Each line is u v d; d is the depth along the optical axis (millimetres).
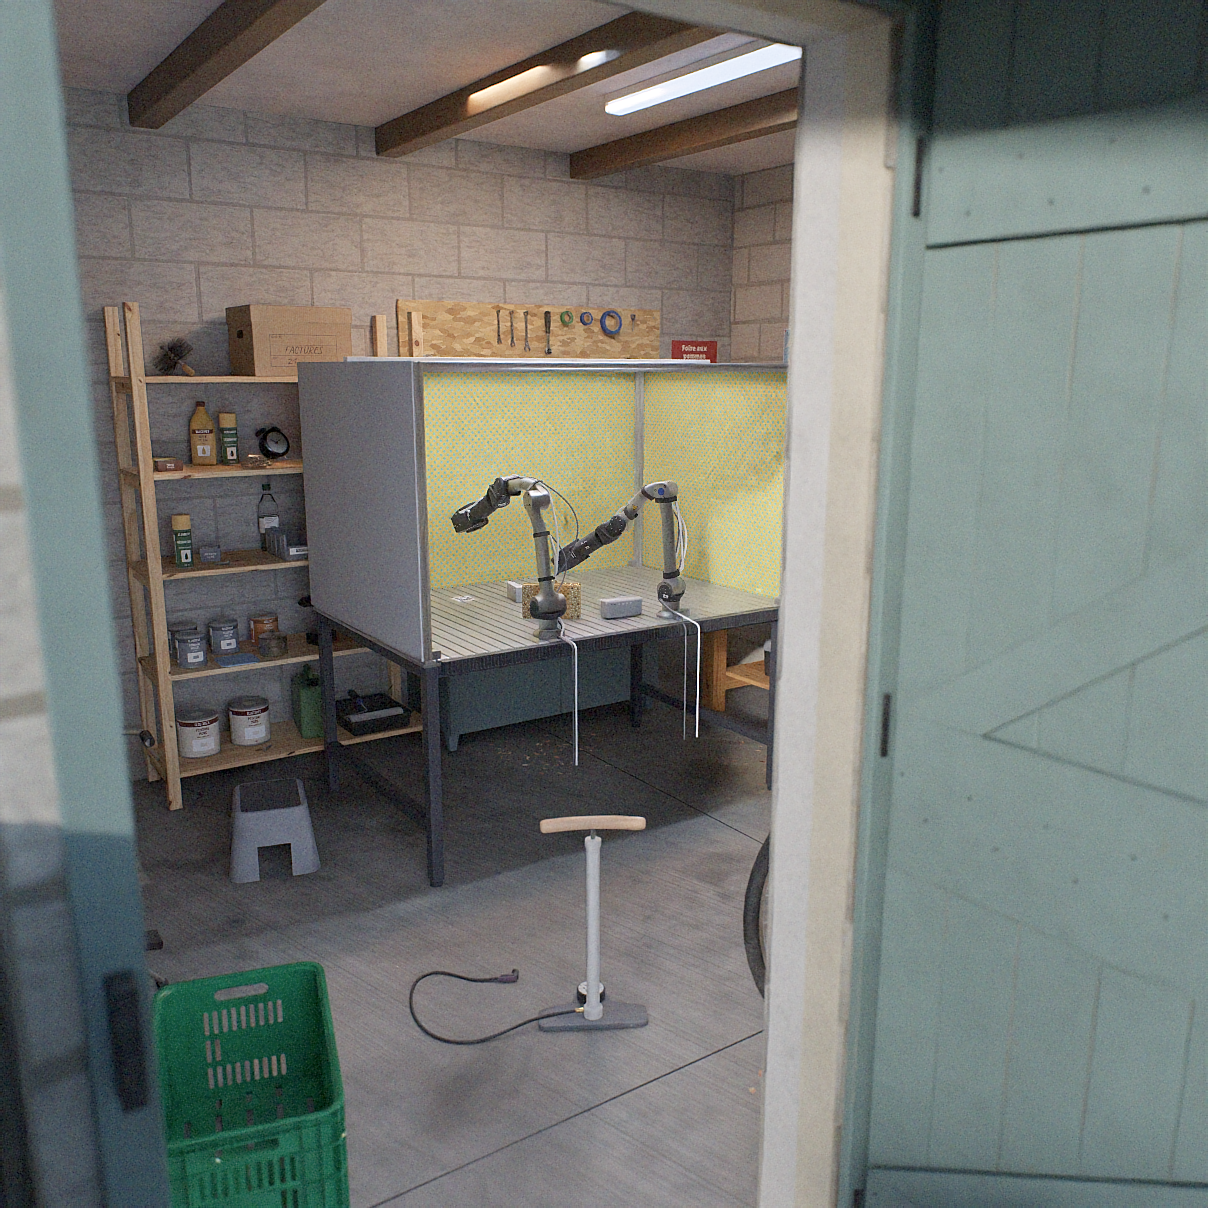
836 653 1703
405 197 4590
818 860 1794
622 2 1416
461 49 3368
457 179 4706
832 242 1608
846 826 1731
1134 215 1258
